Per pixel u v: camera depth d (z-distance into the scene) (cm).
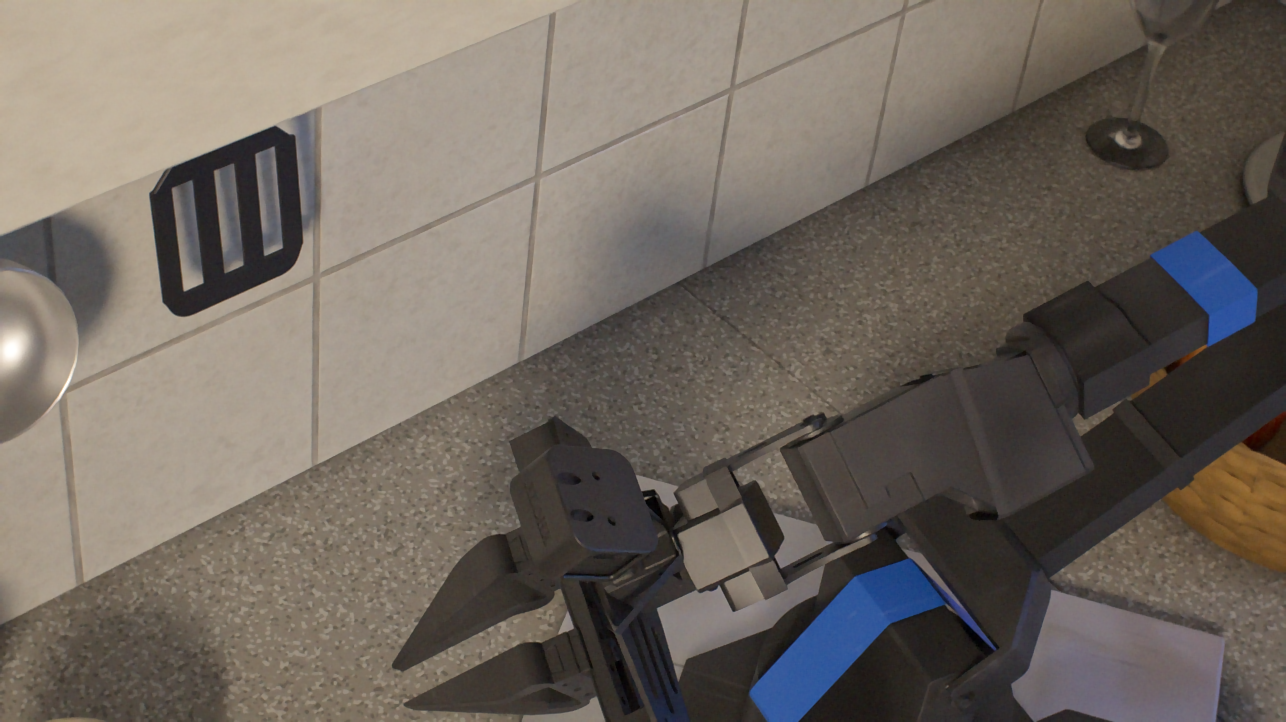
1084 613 123.5
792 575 93.3
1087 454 94.9
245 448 121.9
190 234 109.4
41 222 102.3
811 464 92.7
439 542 123.9
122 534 119.0
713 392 135.2
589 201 130.7
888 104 147.5
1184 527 131.0
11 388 98.3
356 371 124.8
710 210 140.1
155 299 110.4
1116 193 154.2
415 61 60.3
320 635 118.2
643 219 135.6
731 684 116.0
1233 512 127.3
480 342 131.3
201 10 54.0
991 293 144.8
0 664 114.6
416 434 129.9
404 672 117.0
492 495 127.0
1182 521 131.3
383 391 127.6
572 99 124.0
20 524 113.0
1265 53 169.1
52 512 114.2
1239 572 128.8
